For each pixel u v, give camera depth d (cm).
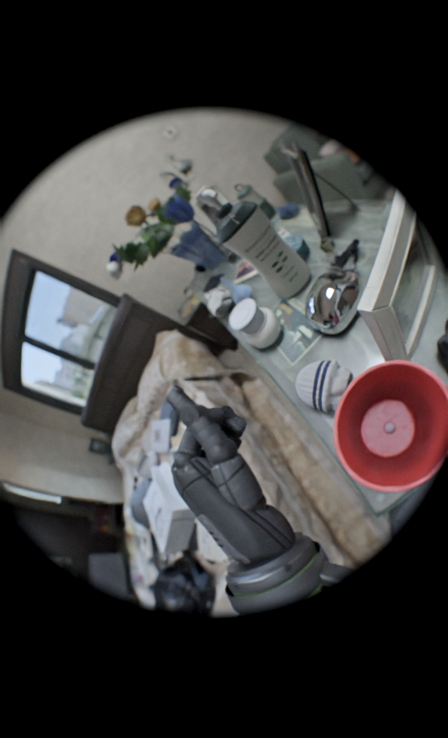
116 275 55.9
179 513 56.2
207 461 9.5
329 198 85.5
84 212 90.2
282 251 27.0
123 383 173.5
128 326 144.8
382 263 9.0
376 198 75.9
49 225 83.5
